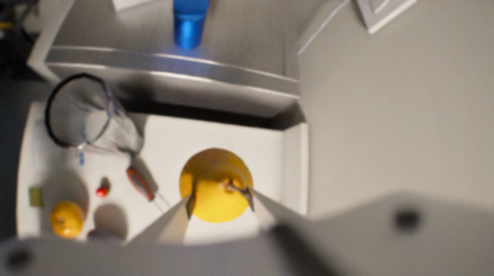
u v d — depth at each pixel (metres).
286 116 0.470
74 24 0.245
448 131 0.129
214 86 0.323
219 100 0.383
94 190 0.296
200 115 0.485
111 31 0.266
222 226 0.357
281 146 0.431
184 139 0.370
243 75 0.324
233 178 0.124
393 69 0.197
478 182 0.093
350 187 0.251
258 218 0.112
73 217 0.237
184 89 0.337
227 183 0.123
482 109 0.094
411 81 0.173
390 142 0.198
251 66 0.333
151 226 0.074
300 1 0.440
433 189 0.137
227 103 0.397
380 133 0.214
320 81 0.349
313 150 0.351
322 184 0.312
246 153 0.403
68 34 0.239
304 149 0.355
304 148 0.355
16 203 0.746
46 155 0.264
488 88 0.087
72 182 0.283
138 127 0.346
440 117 0.138
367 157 0.230
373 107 0.228
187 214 0.117
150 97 0.375
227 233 0.357
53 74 0.257
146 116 0.355
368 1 0.216
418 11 0.152
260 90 0.330
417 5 0.152
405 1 0.158
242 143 0.405
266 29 0.363
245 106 0.409
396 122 0.192
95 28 0.258
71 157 0.291
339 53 0.299
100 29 0.260
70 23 0.242
